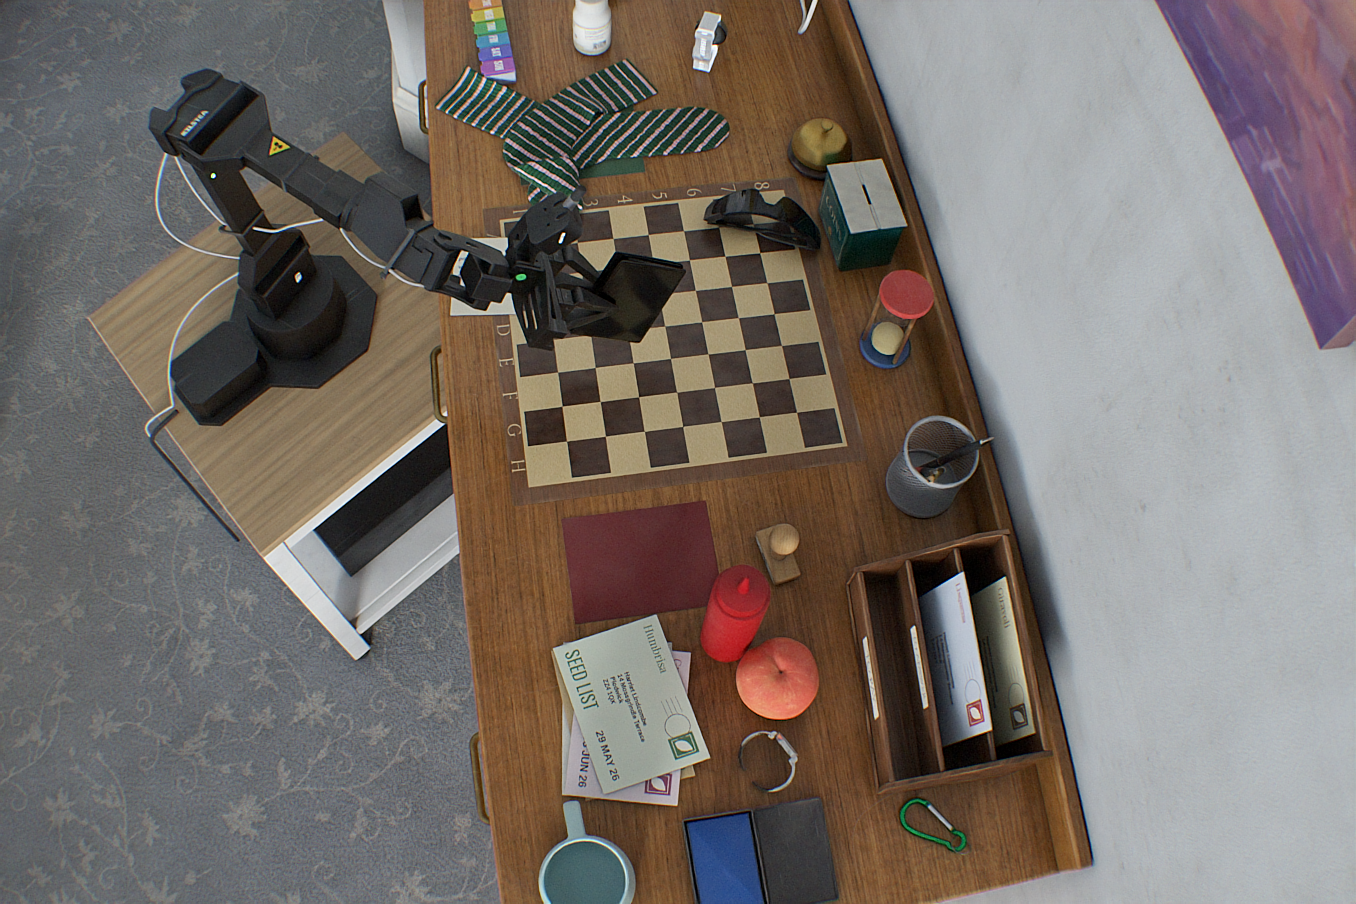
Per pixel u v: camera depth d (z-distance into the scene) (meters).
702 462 1.286
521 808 1.121
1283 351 0.686
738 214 1.373
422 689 1.899
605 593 1.219
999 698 1.113
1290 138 0.606
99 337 2.154
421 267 1.089
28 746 1.810
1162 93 0.784
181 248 1.554
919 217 1.365
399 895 1.753
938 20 1.208
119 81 2.439
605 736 1.144
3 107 2.407
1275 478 0.712
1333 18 0.541
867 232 1.322
